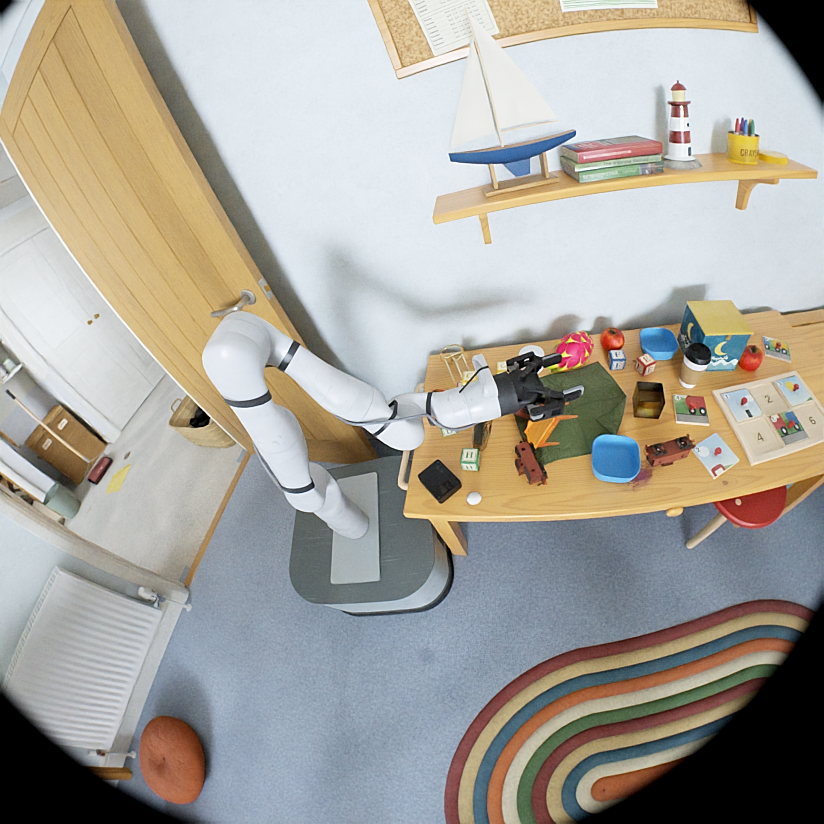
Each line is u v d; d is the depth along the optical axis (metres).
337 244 0.848
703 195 0.499
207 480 1.670
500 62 0.422
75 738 0.367
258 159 0.711
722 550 0.577
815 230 0.390
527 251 0.740
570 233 0.677
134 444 2.298
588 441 0.603
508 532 0.958
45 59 0.386
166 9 0.436
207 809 0.366
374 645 0.809
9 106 0.474
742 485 0.372
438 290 0.883
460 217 0.576
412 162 0.657
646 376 0.647
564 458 0.600
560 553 0.834
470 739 0.505
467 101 0.484
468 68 0.437
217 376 0.403
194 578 1.183
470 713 0.568
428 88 0.536
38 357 1.888
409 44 0.472
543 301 0.825
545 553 0.855
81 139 0.559
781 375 0.440
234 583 1.121
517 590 0.803
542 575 0.807
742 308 0.630
